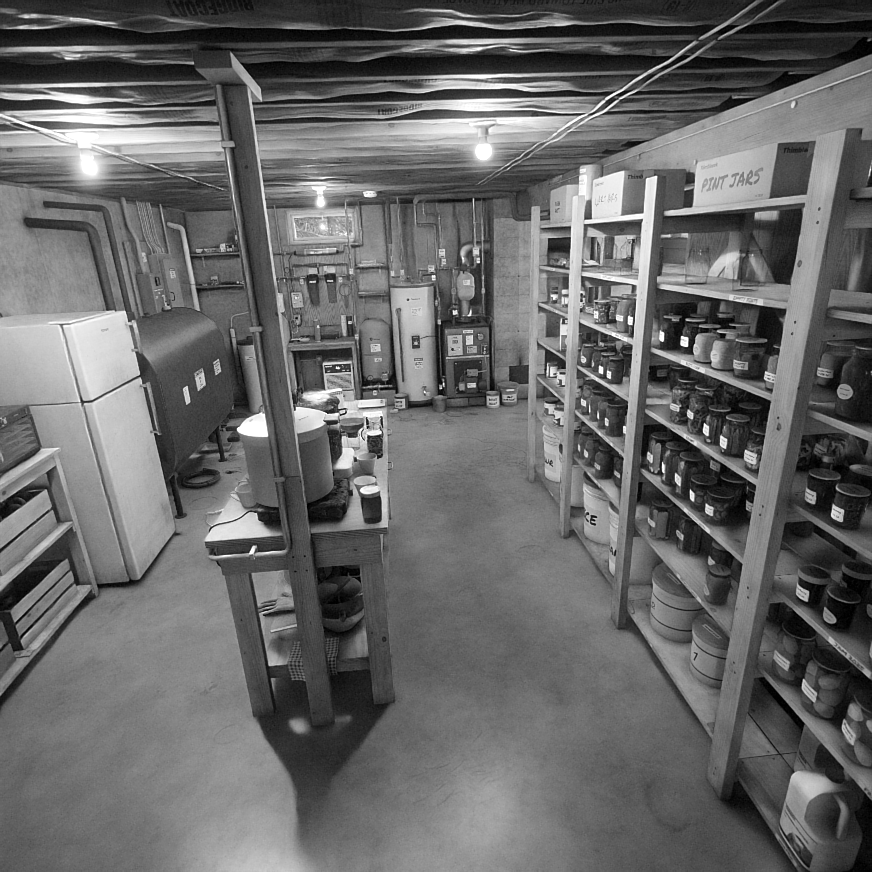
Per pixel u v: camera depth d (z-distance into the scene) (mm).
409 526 3758
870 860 1556
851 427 1267
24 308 3335
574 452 3357
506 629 2730
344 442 2866
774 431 1471
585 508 3239
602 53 1537
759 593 1583
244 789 1978
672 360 2063
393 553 3440
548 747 2090
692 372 2834
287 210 6185
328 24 1163
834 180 1220
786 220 2098
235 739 2182
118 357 3132
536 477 4438
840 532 1323
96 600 3099
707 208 1773
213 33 1270
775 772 1818
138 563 3201
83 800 1963
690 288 1905
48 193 3652
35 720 2312
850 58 1680
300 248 6285
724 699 1798
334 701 2343
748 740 1936
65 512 2936
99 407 2897
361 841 1789
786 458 1440
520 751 2079
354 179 3994
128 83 1551
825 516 1398
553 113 2204
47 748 2177
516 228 5945
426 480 4470
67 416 2848
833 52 1522
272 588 3139
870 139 1582
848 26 1380
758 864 1677
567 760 2035
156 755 2127
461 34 1313
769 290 1731
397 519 3861
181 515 4026
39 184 3709
